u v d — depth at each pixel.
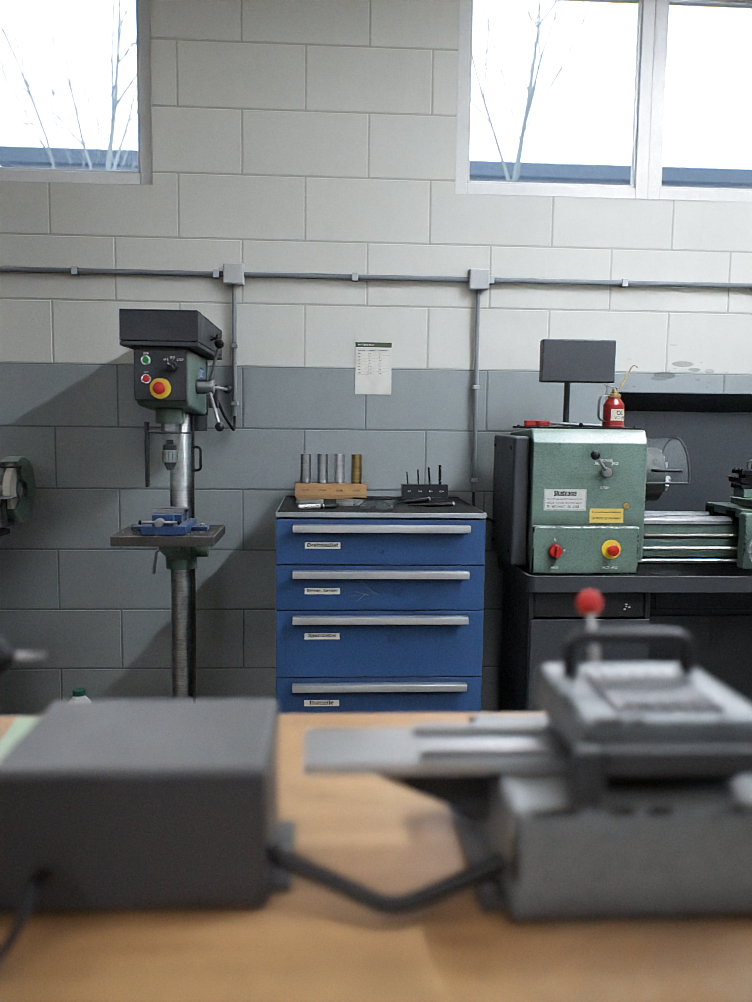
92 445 3.386
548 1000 0.628
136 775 0.719
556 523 2.955
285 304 3.376
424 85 3.321
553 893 0.719
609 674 0.831
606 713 0.742
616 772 0.716
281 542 2.836
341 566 2.856
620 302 3.451
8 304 3.313
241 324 3.373
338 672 2.892
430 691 2.882
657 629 0.854
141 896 0.729
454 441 3.469
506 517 3.066
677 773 0.720
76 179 3.309
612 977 0.655
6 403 3.351
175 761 0.737
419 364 3.429
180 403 2.769
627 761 0.716
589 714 0.739
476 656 2.914
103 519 3.418
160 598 3.464
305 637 2.873
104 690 3.489
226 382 3.392
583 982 0.649
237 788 0.724
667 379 3.495
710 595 3.599
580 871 0.718
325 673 2.890
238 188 3.320
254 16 3.259
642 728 0.732
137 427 3.391
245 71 3.277
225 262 3.345
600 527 2.932
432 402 3.448
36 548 3.416
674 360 3.488
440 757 0.788
